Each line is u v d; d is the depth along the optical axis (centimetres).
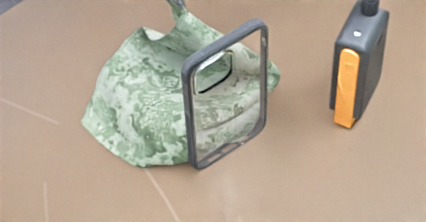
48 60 118.4
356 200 108.9
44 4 122.3
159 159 110.4
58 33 120.2
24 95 116.2
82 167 111.6
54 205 109.5
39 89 116.5
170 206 109.1
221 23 120.3
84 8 121.8
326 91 115.5
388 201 108.8
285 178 110.4
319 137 112.7
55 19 121.1
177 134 108.7
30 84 116.9
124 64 115.5
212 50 97.9
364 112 114.1
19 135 113.7
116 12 121.4
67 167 111.6
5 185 110.7
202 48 98.1
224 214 108.5
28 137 113.5
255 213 108.5
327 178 110.3
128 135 111.7
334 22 120.0
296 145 112.3
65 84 116.7
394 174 110.3
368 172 110.5
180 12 103.1
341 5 121.1
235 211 108.7
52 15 121.4
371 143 112.2
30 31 120.4
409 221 107.6
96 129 113.6
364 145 112.1
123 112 112.6
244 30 99.0
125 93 113.2
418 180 109.9
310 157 111.5
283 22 120.1
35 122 114.4
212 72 115.0
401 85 115.6
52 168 111.6
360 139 112.4
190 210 108.8
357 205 108.6
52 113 114.9
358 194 109.2
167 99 111.8
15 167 111.8
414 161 111.0
